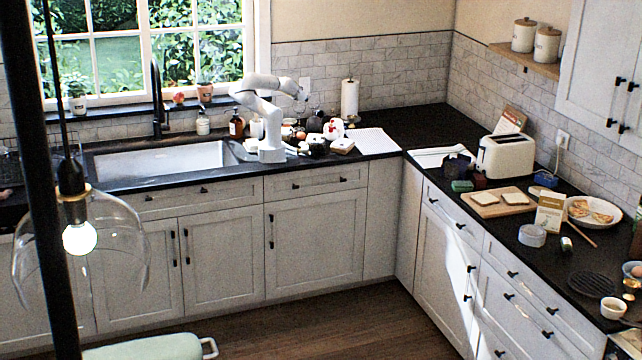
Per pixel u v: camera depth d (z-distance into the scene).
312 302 4.052
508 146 3.414
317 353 3.652
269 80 3.422
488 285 3.195
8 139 3.610
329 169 3.688
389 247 4.061
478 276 3.257
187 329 3.799
